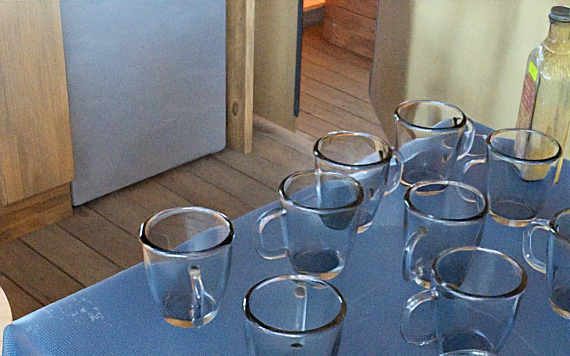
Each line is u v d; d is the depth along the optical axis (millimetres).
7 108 2238
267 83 3044
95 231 2499
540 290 1032
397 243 1093
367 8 3568
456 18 2378
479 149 1311
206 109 2763
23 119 2283
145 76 2544
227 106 2895
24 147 2316
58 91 2326
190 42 2615
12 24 2161
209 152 2842
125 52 2463
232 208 2645
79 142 2467
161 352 901
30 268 2338
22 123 2285
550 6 2281
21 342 920
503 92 2383
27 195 2379
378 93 2793
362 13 3594
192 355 901
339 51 3700
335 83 3433
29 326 915
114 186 2616
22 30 2186
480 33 2366
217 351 909
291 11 2859
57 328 914
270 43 2967
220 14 2657
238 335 931
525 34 2313
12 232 2431
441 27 2401
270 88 3042
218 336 928
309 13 3883
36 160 2358
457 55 2403
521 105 1229
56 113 2347
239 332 935
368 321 965
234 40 2766
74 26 2316
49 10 2218
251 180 2787
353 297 998
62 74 2315
